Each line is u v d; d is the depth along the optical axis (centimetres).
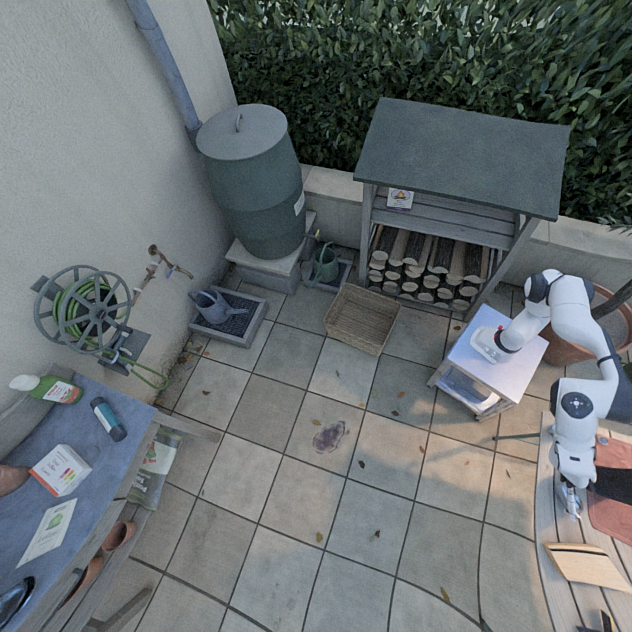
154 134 162.1
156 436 179.4
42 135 118.5
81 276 144.7
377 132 152.0
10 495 123.4
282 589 168.3
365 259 207.7
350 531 179.7
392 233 206.2
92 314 133.5
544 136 140.2
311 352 230.8
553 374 212.0
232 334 230.5
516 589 164.0
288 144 169.8
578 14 153.1
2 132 111.8
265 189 171.2
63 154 124.2
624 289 157.8
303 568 172.3
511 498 180.8
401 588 165.2
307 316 244.2
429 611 161.2
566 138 138.4
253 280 252.7
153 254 185.7
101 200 144.2
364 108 209.2
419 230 173.9
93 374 164.9
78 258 140.8
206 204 221.1
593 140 180.9
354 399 213.8
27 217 118.7
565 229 198.9
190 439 208.7
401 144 148.4
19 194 115.9
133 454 126.2
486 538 172.7
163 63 146.7
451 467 191.5
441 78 177.5
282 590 168.1
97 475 123.0
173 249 201.9
